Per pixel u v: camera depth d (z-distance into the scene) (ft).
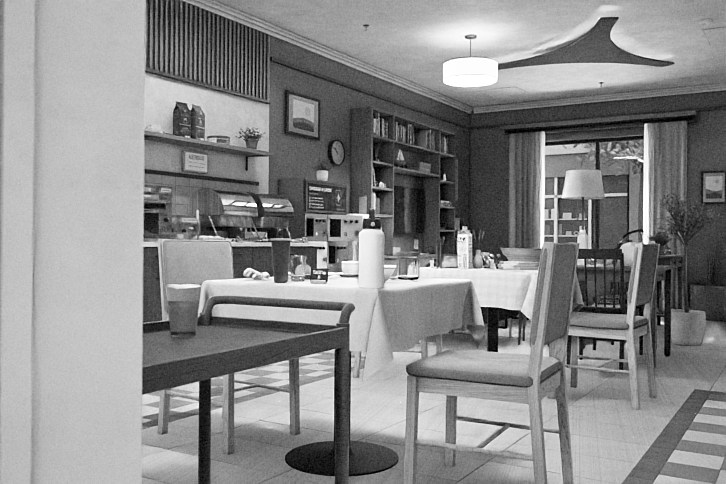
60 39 2.042
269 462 9.739
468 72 22.061
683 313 21.228
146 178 17.938
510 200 33.538
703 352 19.998
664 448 10.578
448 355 9.028
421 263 28.160
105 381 2.181
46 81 2.005
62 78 2.048
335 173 25.221
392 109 28.659
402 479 9.090
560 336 8.771
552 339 8.362
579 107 32.453
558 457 10.079
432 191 30.476
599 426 11.808
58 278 2.042
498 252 34.440
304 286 8.670
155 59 18.125
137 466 2.289
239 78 20.875
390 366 17.318
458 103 33.678
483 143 34.871
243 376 15.879
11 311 1.880
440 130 30.463
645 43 23.584
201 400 5.663
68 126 2.066
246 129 20.560
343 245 23.758
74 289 2.087
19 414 1.901
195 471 9.330
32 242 1.930
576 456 10.134
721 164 29.413
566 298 8.647
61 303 2.050
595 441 10.915
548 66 26.768
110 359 2.197
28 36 1.915
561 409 8.898
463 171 34.640
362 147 25.776
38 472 1.993
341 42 23.781
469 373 8.075
